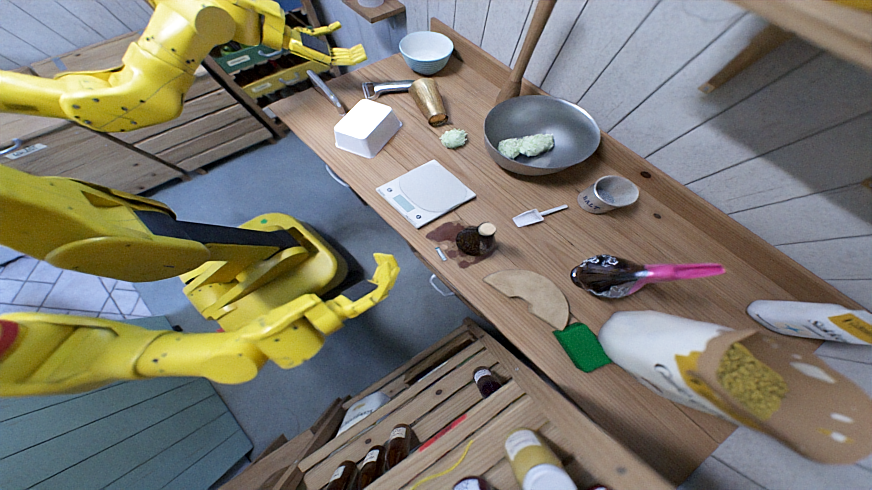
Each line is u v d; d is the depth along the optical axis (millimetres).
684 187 589
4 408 706
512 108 630
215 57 1167
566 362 527
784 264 545
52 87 423
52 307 1326
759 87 400
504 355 634
